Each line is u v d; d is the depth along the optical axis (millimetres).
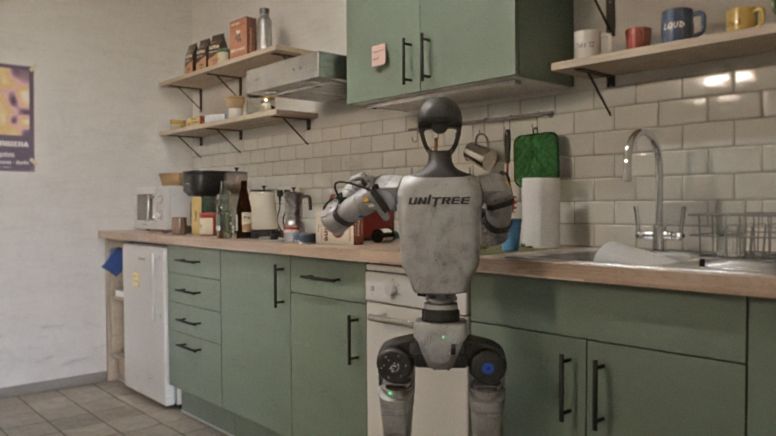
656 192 1992
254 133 3889
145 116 4240
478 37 2226
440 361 1656
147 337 3581
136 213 4061
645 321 1549
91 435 3109
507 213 1726
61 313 3909
